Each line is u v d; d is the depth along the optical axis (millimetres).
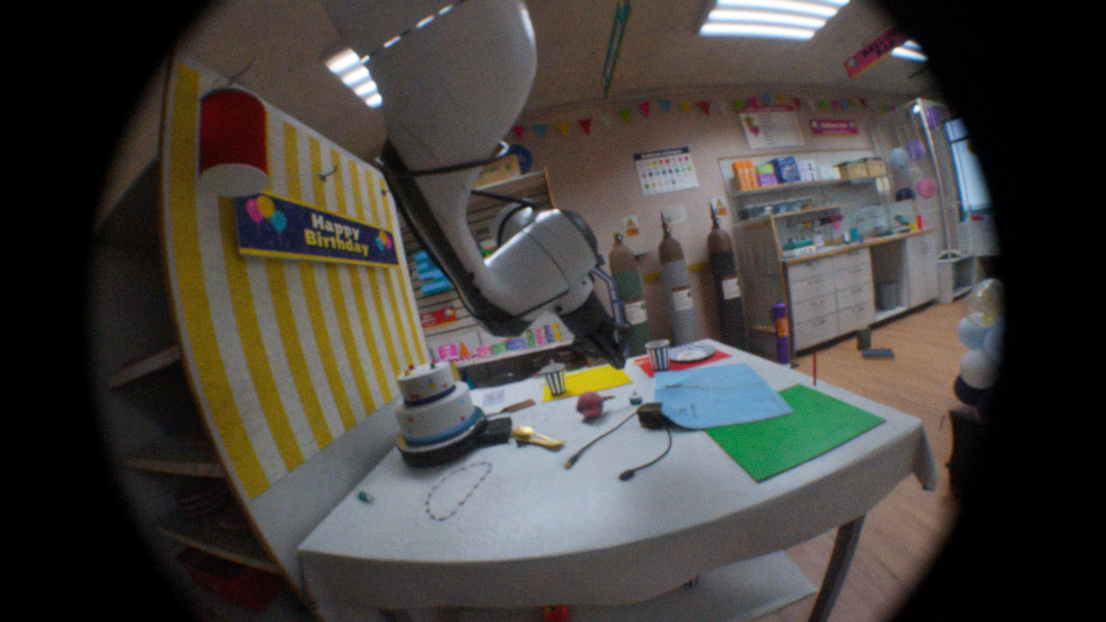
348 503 487
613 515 364
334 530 403
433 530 395
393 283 990
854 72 1470
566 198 2559
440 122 138
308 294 581
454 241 213
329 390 588
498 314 291
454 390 700
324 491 485
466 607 640
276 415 431
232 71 963
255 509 329
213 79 319
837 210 2380
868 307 1927
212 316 342
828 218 2311
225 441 319
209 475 392
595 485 441
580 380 978
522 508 422
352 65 1298
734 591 510
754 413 488
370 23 90
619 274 2197
